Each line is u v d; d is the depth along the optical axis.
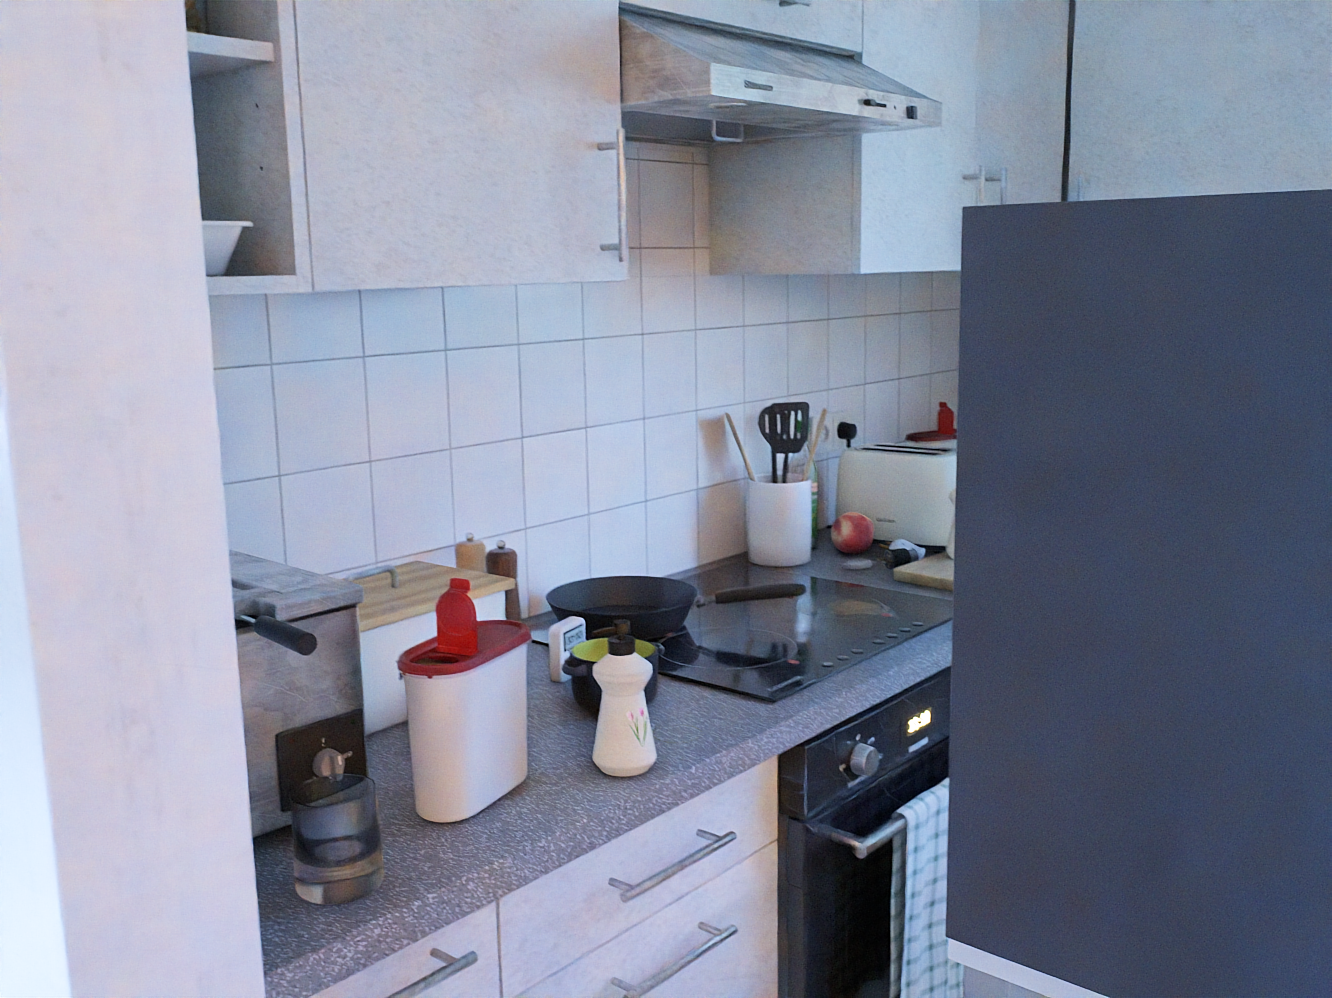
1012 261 0.981
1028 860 1.049
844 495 2.631
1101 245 0.934
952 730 1.079
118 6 0.808
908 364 3.000
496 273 1.561
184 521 0.879
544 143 1.599
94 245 0.812
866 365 2.858
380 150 1.412
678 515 2.401
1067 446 0.974
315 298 1.747
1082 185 2.716
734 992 1.673
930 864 1.844
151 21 0.825
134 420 0.845
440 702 1.314
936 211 2.371
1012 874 1.061
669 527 2.384
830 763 1.718
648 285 2.269
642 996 1.523
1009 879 1.063
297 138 1.332
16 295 0.778
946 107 2.359
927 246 2.359
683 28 1.768
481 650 1.365
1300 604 0.879
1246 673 0.910
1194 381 0.904
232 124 1.382
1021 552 1.012
